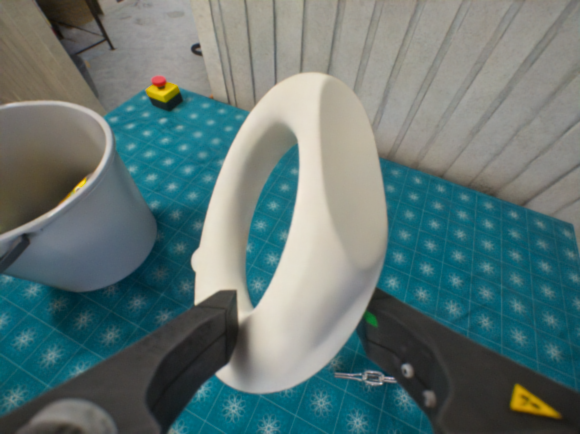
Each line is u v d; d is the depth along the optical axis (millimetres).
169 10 2875
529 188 737
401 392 432
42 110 418
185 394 89
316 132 111
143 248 503
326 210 96
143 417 58
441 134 721
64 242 346
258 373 111
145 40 2469
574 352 485
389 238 596
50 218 302
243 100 920
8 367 416
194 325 95
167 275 515
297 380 114
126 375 71
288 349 101
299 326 97
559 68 517
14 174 455
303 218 102
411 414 416
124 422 57
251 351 112
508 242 611
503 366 71
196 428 389
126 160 674
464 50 557
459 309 515
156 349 82
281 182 668
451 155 757
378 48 621
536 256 595
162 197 617
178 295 495
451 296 529
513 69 548
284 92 154
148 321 466
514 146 666
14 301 470
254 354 110
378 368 449
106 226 390
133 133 732
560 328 508
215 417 398
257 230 585
